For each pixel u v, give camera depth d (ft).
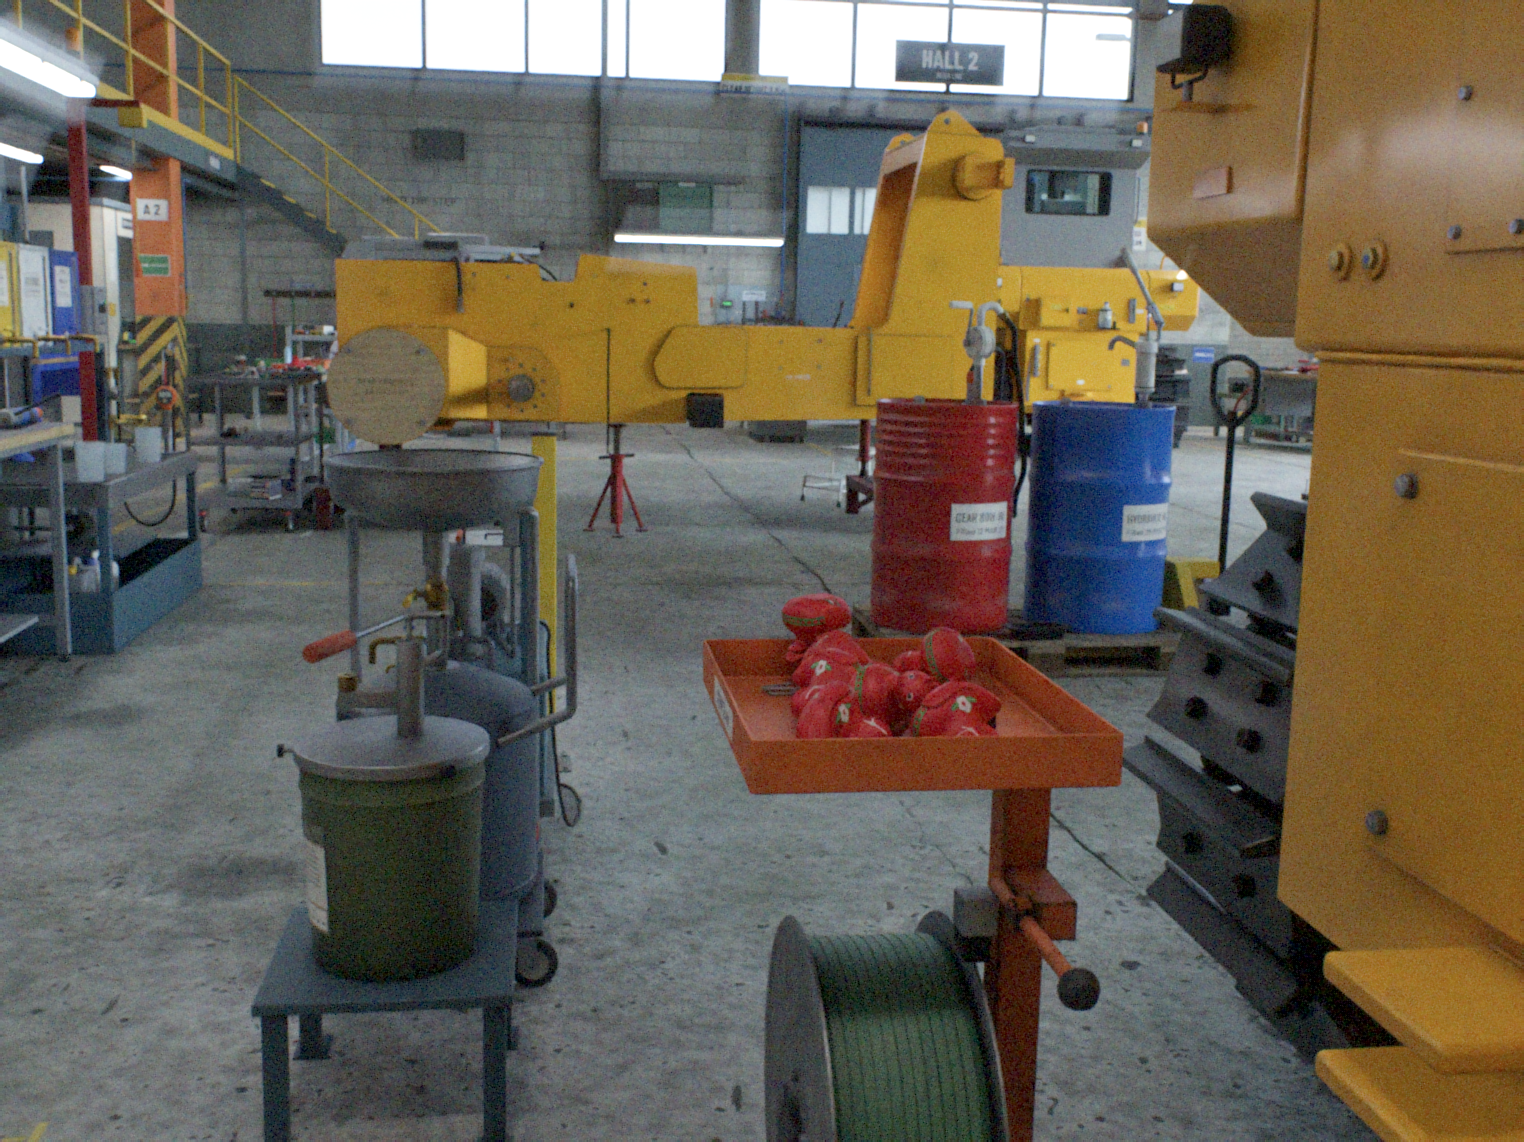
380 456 10.362
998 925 5.168
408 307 29.467
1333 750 6.344
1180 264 8.298
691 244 65.308
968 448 18.897
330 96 62.343
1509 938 5.181
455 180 63.549
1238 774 7.657
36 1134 8.036
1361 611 6.126
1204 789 7.996
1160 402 50.192
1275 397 58.227
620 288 29.968
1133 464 19.163
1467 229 5.375
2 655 18.990
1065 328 49.153
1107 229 50.968
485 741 8.183
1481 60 5.294
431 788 7.831
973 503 19.031
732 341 30.385
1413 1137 4.693
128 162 46.972
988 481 19.044
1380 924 5.985
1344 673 6.257
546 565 14.425
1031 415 62.574
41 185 61.368
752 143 64.990
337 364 28.242
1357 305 6.156
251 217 62.667
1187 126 7.798
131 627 19.849
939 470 18.937
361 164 62.934
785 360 30.645
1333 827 6.344
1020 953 5.185
